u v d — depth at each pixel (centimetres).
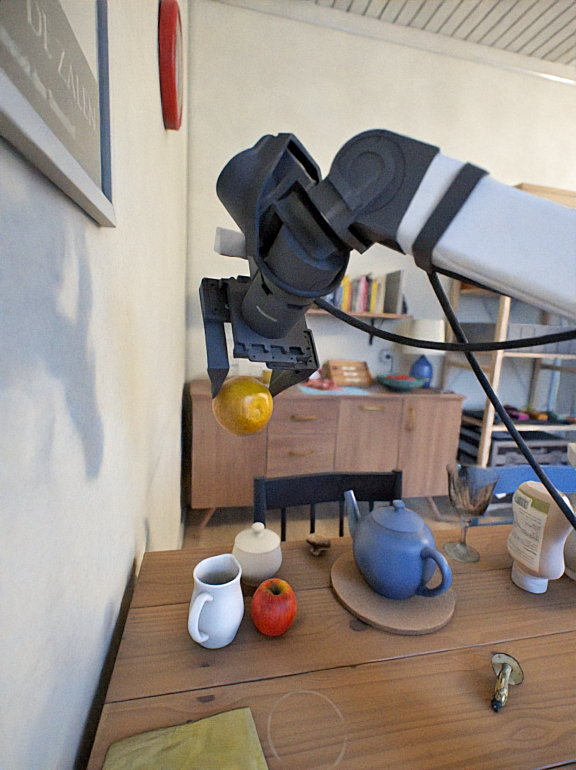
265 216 29.6
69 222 33.4
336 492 88.3
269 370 202.8
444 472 223.2
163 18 85.9
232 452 193.5
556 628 55.7
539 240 22.4
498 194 22.8
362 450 209.2
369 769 36.7
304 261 27.6
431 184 23.5
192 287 218.0
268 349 35.7
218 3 196.8
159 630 51.6
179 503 192.3
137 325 67.2
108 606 49.6
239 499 198.7
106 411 47.0
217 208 213.6
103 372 45.3
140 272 69.3
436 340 224.8
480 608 59.0
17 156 24.2
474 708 43.2
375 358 249.8
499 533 81.5
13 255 23.9
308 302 31.9
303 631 52.8
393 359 252.6
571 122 250.5
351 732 39.9
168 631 51.6
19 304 24.7
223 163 210.3
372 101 221.4
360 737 39.5
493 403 36.5
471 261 24.0
